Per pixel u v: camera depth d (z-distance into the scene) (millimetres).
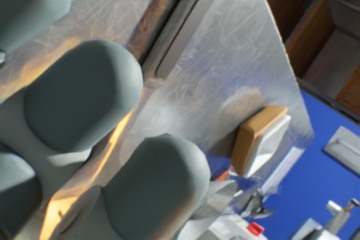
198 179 89
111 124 92
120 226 85
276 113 590
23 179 79
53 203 317
